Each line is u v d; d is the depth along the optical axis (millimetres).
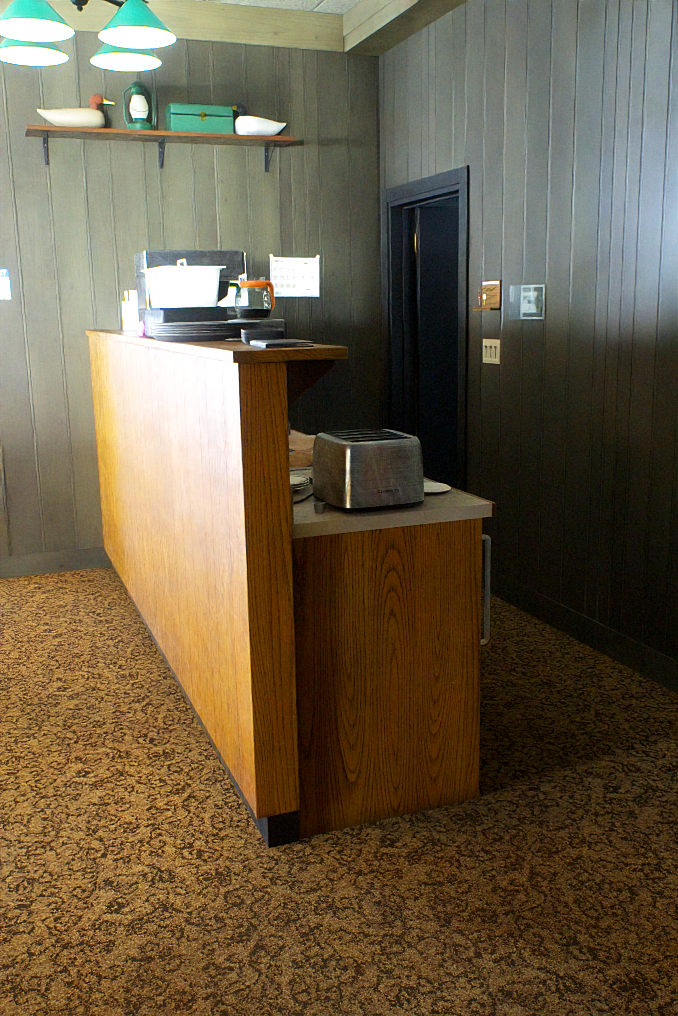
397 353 5668
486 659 3904
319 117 5395
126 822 2717
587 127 3718
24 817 2755
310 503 2685
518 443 4417
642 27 3373
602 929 2214
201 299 3356
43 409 5146
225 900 2351
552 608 4262
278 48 5237
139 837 2639
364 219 5603
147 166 5104
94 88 4937
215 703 2912
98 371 4916
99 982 2073
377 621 2576
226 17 5100
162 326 2958
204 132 5005
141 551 4078
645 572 3640
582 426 3934
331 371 5707
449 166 4788
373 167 5563
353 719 2607
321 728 2575
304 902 2336
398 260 5558
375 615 2570
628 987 2025
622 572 3776
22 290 4995
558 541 4181
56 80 4865
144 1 3178
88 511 5338
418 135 5074
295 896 2361
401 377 5707
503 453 4553
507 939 2186
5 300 4973
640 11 3375
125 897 2371
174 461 3172
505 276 4387
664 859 2485
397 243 5536
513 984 2041
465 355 4784
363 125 5494
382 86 5438
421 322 5629
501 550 4658
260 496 2365
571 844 2563
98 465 5299
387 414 5768
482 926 2233
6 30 3146
